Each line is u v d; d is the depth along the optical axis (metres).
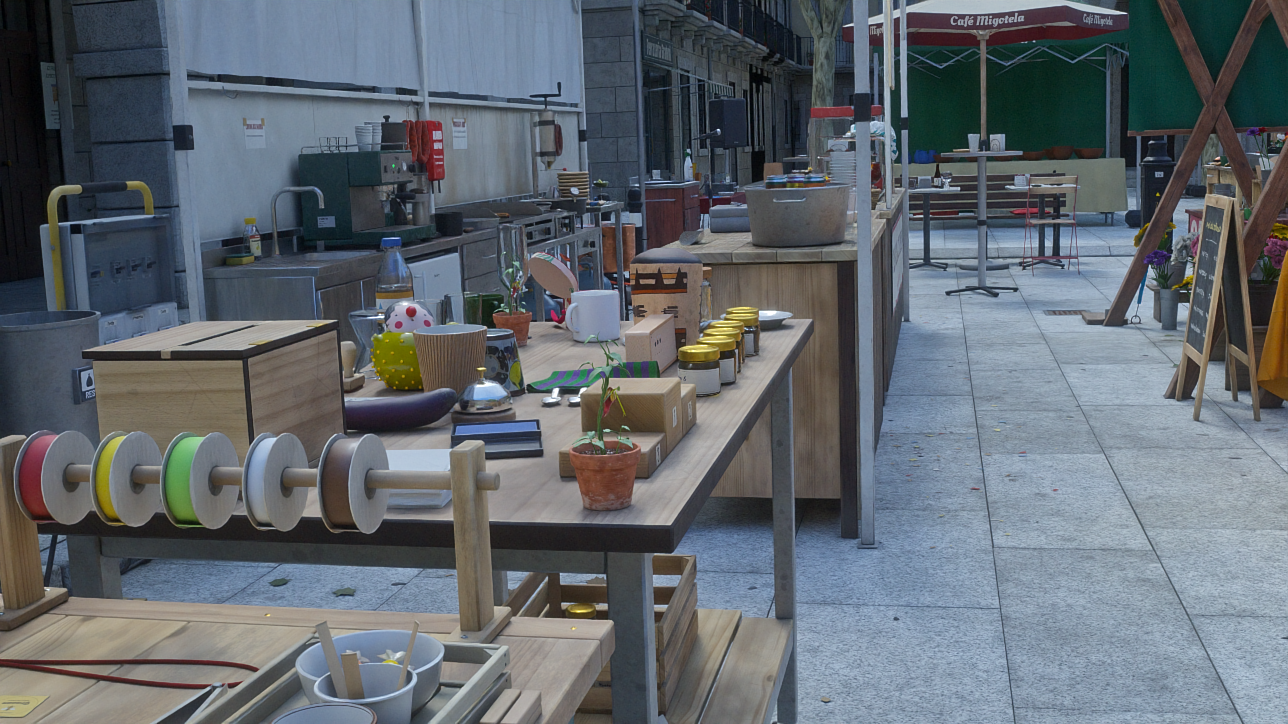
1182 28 8.113
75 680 1.081
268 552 1.440
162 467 1.148
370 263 4.799
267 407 1.469
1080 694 2.946
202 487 1.159
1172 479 4.722
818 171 8.718
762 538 4.217
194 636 1.175
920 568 3.862
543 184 8.458
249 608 1.245
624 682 1.375
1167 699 2.897
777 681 2.489
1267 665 3.052
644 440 1.522
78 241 3.642
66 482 1.204
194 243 4.387
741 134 13.295
